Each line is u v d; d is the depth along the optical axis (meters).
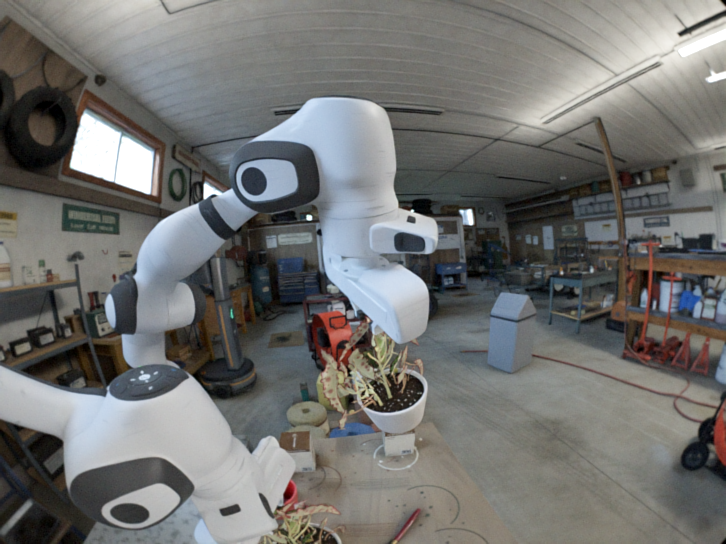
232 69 1.875
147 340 0.443
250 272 6.327
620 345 1.970
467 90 2.542
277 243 7.016
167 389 0.144
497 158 5.106
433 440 0.655
